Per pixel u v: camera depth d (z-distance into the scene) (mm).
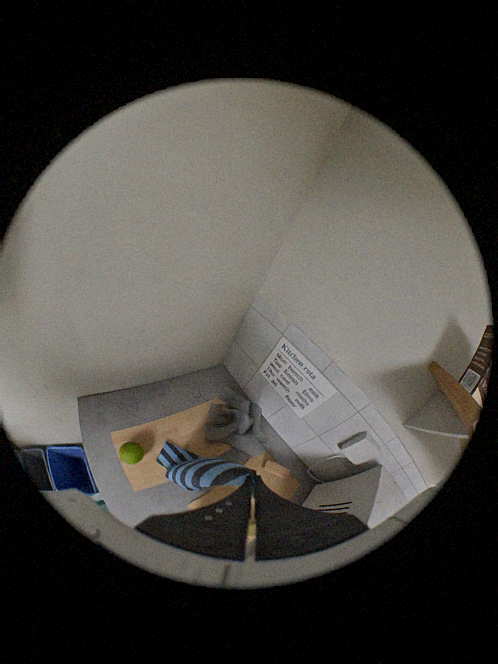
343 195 190
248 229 273
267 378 447
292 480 283
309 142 111
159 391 398
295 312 367
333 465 266
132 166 67
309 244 303
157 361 374
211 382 517
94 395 262
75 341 170
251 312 468
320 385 319
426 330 120
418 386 130
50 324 108
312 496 211
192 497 186
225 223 235
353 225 206
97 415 228
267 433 422
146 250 186
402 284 156
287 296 378
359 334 250
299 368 363
